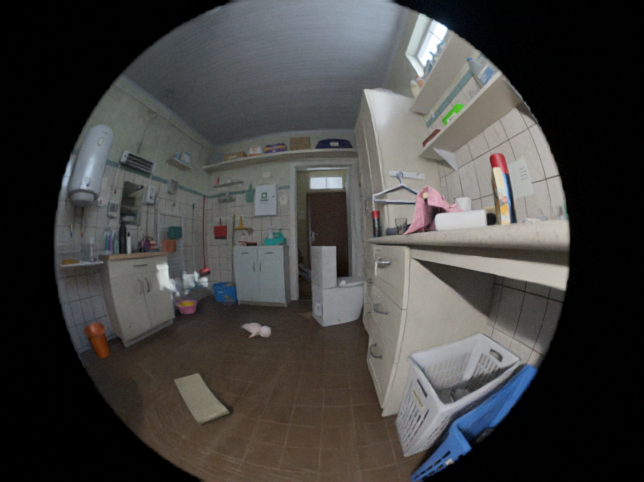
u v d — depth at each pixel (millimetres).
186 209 2324
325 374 1042
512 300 396
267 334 1571
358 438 470
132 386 449
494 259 197
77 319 369
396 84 1206
